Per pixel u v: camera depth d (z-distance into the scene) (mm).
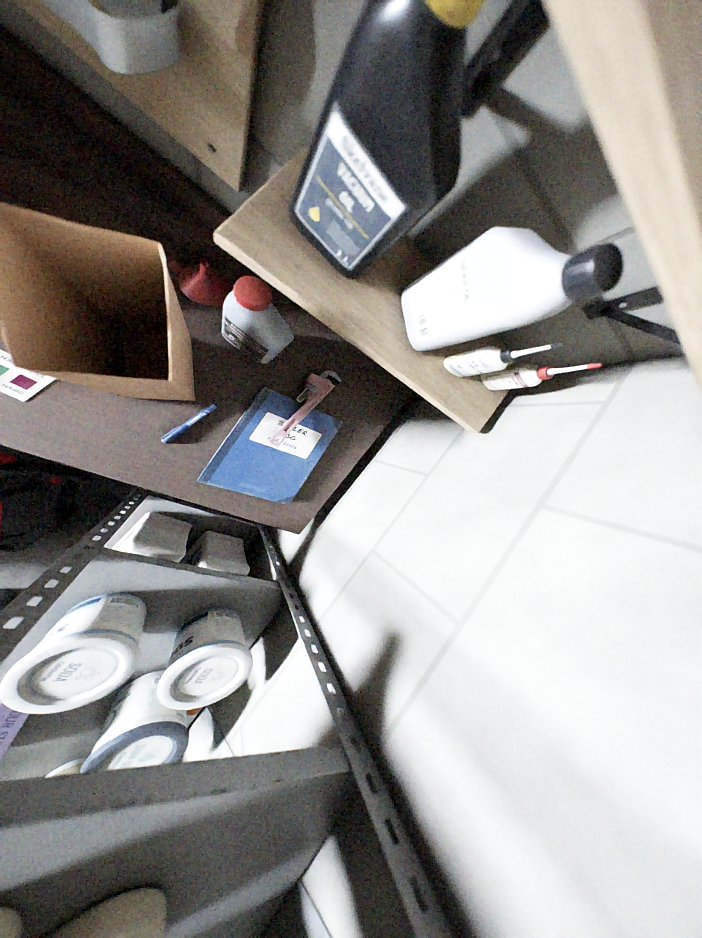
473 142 265
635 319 315
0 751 379
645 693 225
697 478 286
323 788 287
